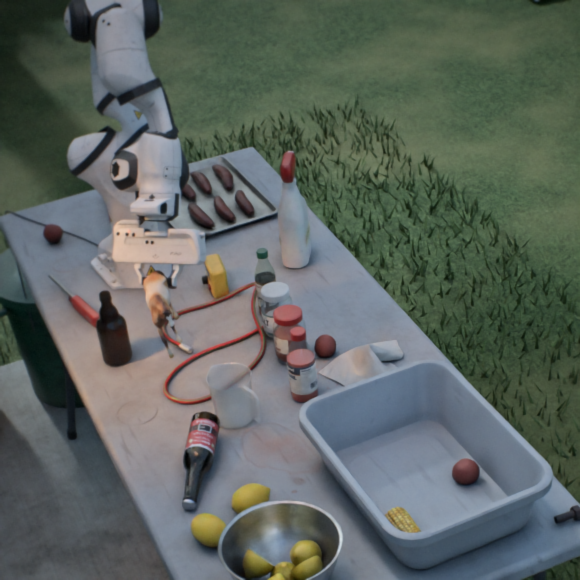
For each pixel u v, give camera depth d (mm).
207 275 3163
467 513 2504
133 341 3028
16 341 4031
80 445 3907
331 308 3090
